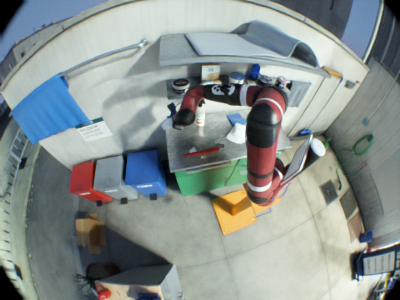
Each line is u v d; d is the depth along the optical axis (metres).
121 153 1.496
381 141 1.057
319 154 0.424
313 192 1.815
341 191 1.797
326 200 1.737
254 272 1.227
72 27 0.352
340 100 1.594
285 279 1.118
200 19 0.617
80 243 1.040
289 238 1.449
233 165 1.227
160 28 0.612
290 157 2.173
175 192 1.781
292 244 1.396
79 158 1.326
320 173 2.012
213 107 1.287
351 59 0.870
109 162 1.323
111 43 0.578
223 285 1.144
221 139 1.160
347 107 1.747
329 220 1.525
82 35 0.436
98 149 1.318
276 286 1.077
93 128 1.065
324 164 2.123
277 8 0.537
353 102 1.569
